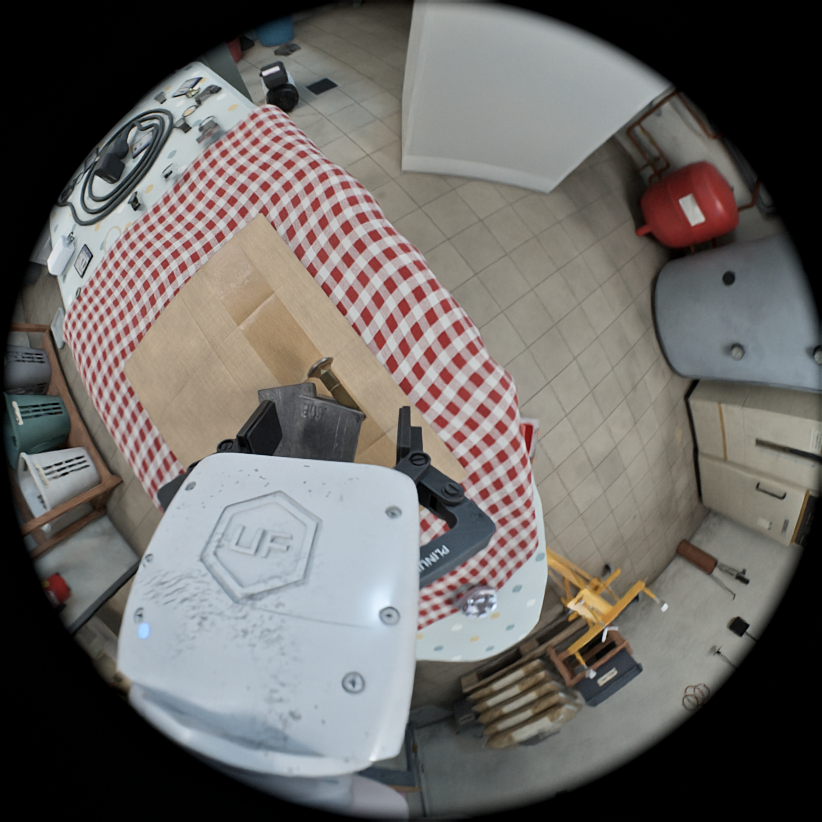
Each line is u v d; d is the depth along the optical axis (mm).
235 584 57
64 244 139
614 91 351
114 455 984
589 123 536
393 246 224
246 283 213
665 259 1199
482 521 109
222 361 221
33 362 627
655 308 1191
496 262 1096
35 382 639
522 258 1105
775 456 705
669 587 1476
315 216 213
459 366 250
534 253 1108
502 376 258
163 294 203
